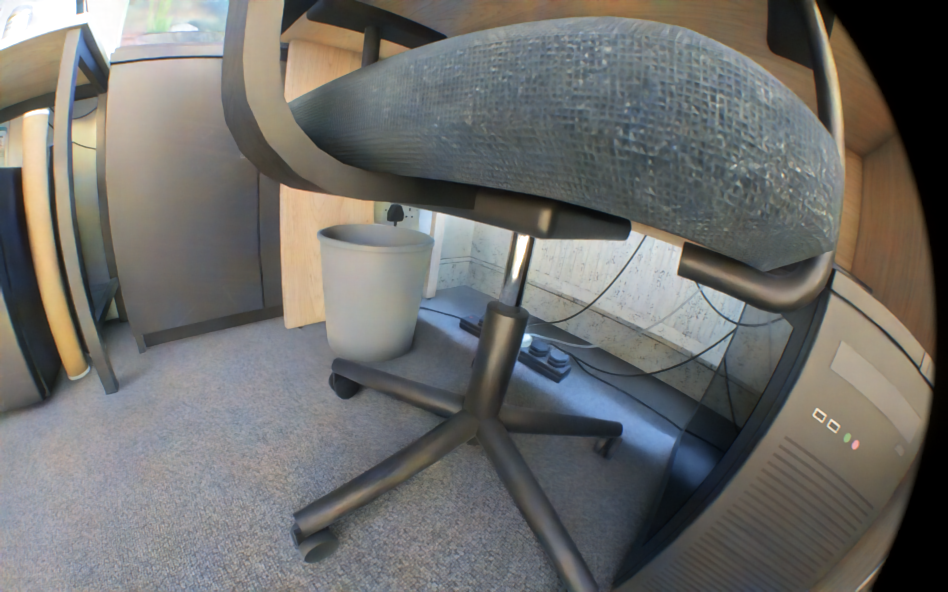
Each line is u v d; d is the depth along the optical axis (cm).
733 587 12.5
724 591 13.3
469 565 32.8
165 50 38.6
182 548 29.3
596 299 69.4
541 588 29.2
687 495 23.4
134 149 45.6
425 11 37.7
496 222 20.2
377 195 16.3
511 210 18.9
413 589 29.8
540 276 89.5
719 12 10.8
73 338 49.8
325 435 51.5
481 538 36.3
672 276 58.5
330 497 31.3
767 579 9.3
